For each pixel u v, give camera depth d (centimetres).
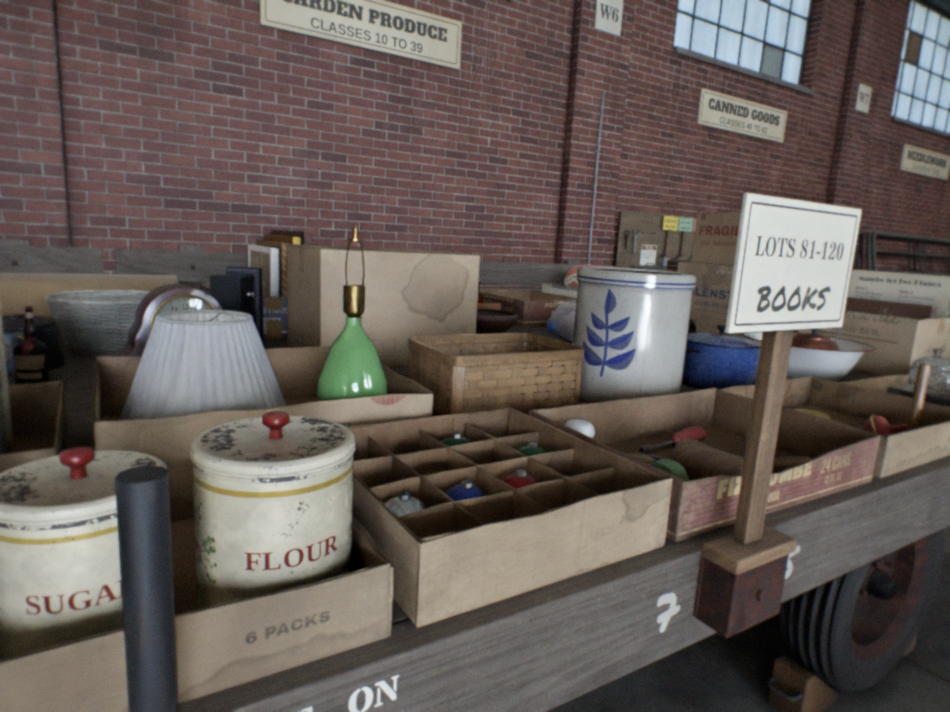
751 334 196.3
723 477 78.0
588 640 65.6
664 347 133.0
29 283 184.1
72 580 44.5
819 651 151.2
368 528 64.7
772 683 158.8
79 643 41.3
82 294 172.8
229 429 56.3
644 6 563.5
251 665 48.1
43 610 44.3
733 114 652.6
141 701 34.6
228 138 401.2
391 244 475.4
